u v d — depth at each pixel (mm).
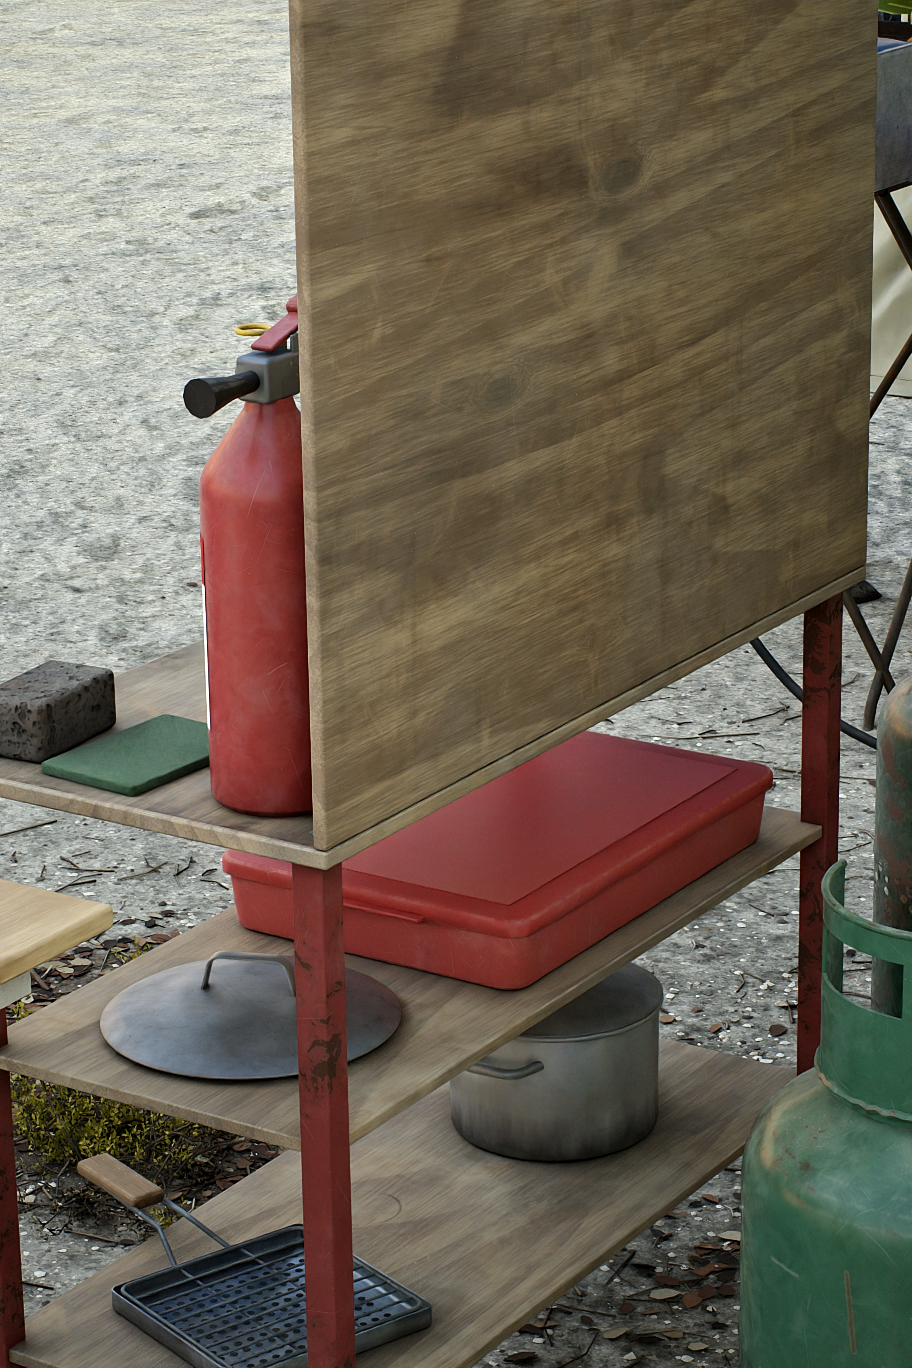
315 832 2571
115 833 4680
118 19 12743
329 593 2522
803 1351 2563
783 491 3102
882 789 3587
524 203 2662
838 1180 2527
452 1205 3175
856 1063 2539
